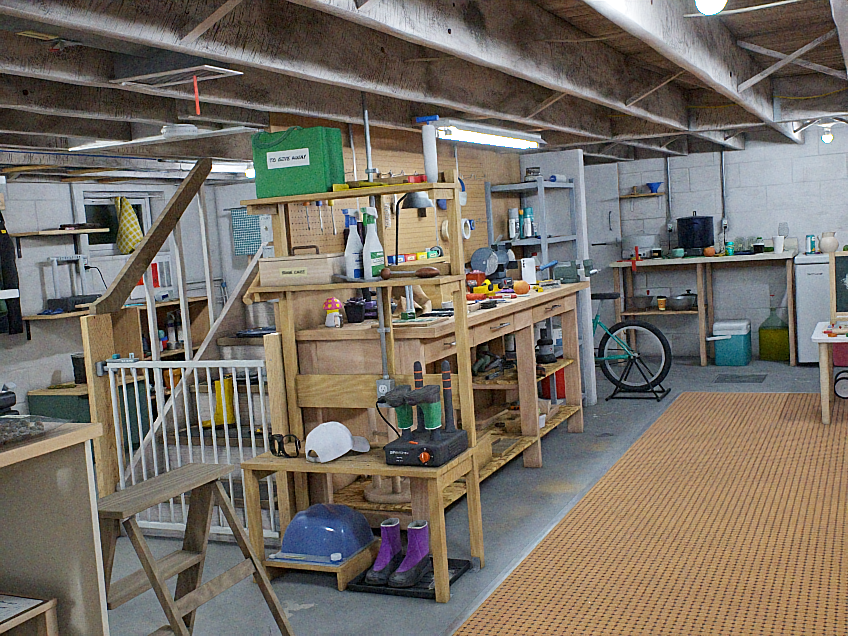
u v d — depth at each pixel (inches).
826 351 214.16
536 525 159.64
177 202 187.87
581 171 252.32
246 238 285.30
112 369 166.29
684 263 303.15
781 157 310.90
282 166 140.32
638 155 329.54
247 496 141.39
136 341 247.94
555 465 197.32
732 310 322.51
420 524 142.88
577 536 152.03
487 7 104.72
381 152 182.01
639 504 166.34
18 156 181.30
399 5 84.97
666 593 127.18
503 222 244.49
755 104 179.07
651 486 176.67
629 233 333.81
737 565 135.34
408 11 86.65
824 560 135.13
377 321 159.95
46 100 118.09
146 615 133.53
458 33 97.02
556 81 127.19
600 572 136.15
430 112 177.48
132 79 98.84
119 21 78.85
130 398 240.76
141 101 133.39
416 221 195.19
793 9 137.09
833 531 146.54
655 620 119.11
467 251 219.40
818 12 140.84
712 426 221.33
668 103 197.31
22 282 231.32
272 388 151.43
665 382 283.21
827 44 171.08
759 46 154.99
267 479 155.39
